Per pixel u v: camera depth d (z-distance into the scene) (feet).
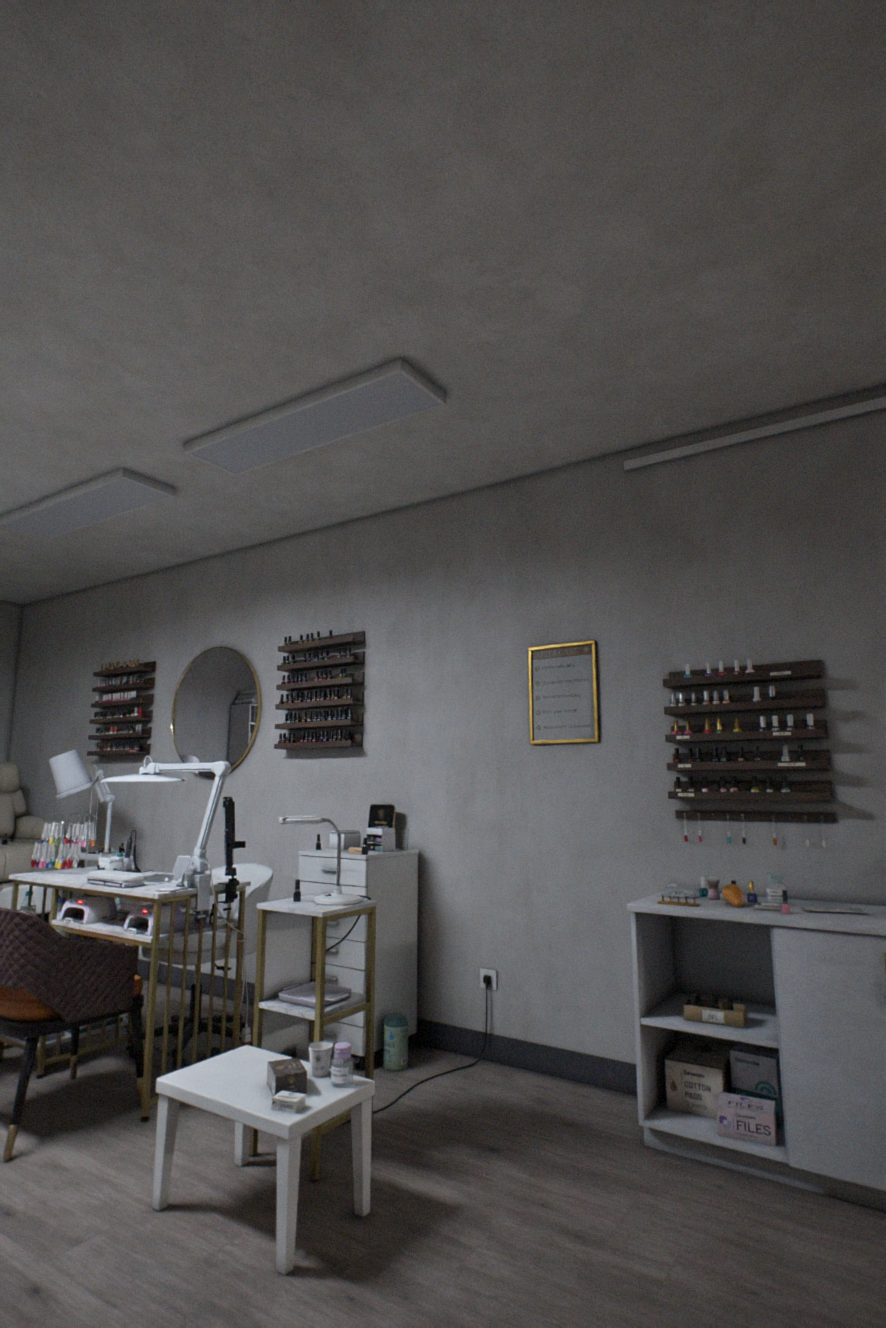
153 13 4.769
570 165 5.928
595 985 10.079
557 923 10.503
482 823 11.398
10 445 10.810
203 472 11.724
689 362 8.667
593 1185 7.409
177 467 11.542
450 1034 11.179
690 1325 5.482
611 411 9.799
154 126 5.585
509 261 7.010
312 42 4.953
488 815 11.359
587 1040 10.036
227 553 15.718
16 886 11.108
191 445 10.618
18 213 6.435
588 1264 6.181
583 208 6.367
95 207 6.367
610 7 4.727
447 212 6.414
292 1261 6.105
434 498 12.759
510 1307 5.668
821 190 6.170
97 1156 7.971
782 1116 8.055
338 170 5.980
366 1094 6.993
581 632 10.919
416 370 8.828
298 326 8.005
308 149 5.784
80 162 5.908
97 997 8.834
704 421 10.061
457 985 11.250
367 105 5.410
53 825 11.575
